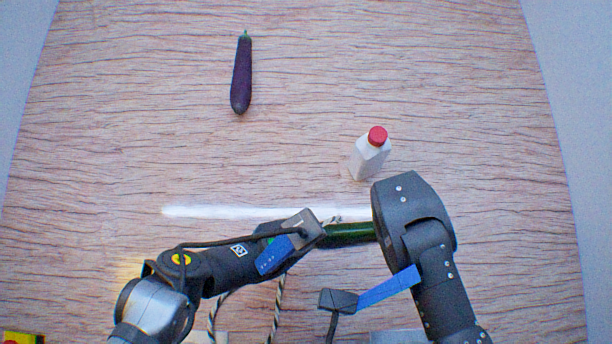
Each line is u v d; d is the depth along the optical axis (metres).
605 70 0.758
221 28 1.008
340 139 0.919
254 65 0.974
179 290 0.479
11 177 0.854
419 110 0.953
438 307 0.484
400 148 0.918
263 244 0.611
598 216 0.790
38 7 0.934
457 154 0.920
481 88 0.984
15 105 0.876
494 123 0.952
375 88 0.967
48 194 0.846
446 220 0.523
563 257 0.848
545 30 0.978
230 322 0.780
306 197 0.872
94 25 1.003
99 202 0.846
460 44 1.026
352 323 0.789
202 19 1.016
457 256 0.842
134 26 1.004
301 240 0.534
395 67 0.990
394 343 0.766
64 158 0.876
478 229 0.863
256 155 0.898
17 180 0.852
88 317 0.765
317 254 0.833
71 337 0.748
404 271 0.489
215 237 0.835
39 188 0.849
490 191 0.894
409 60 0.999
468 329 0.471
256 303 0.795
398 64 0.994
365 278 0.820
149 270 0.513
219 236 0.836
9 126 0.856
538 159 0.926
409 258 0.504
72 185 0.856
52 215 0.831
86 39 0.987
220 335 0.758
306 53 0.992
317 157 0.903
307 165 0.895
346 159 0.904
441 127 0.941
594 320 0.773
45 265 0.793
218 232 0.838
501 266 0.838
